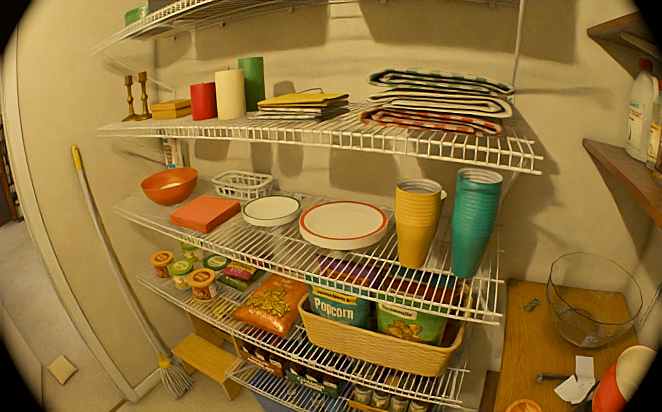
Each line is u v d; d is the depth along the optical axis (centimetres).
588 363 53.3
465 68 77.0
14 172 73.7
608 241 72.1
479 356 108.4
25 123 72.5
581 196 73.2
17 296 180.9
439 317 67.8
